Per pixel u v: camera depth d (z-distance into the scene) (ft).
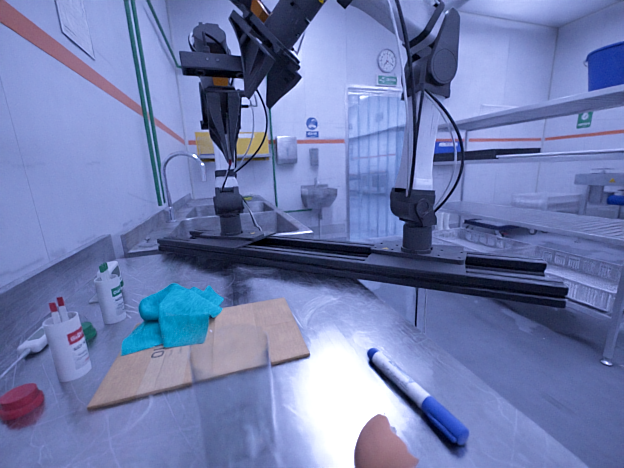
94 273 2.305
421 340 1.303
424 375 1.087
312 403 0.978
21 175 1.932
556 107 6.130
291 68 1.613
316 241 2.617
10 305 1.425
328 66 11.836
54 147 2.348
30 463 0.810
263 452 0.815
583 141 14.752
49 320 1.127
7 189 1.795
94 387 1.092
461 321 6.702
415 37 1.685
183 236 4.785
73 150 2.641
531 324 6.468
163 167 4.557
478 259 2.026
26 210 1.942
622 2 12.816
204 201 8.132
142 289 2.007
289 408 0.961
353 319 1.505
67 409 0.993
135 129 4.645
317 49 11.559
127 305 1.769
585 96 4.997
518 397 4.494
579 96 5.080
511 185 16.557
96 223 2.933
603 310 5.183
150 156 4.969
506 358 5.390
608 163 13.887
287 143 11.524
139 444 0.854
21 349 1.292
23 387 1.026
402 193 1.851
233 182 2.656
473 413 0.914
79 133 2.789
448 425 0.829
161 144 6.514
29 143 2.048
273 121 11.579
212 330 1.427
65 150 2.507
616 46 4.971
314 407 0.961
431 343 1.278
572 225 5.887
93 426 0.922
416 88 1.715
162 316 1.419
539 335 6.053
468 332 6.259
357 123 36.642
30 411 0.991
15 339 1.433
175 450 0.831
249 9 1.558
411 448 0.810
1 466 0.804
